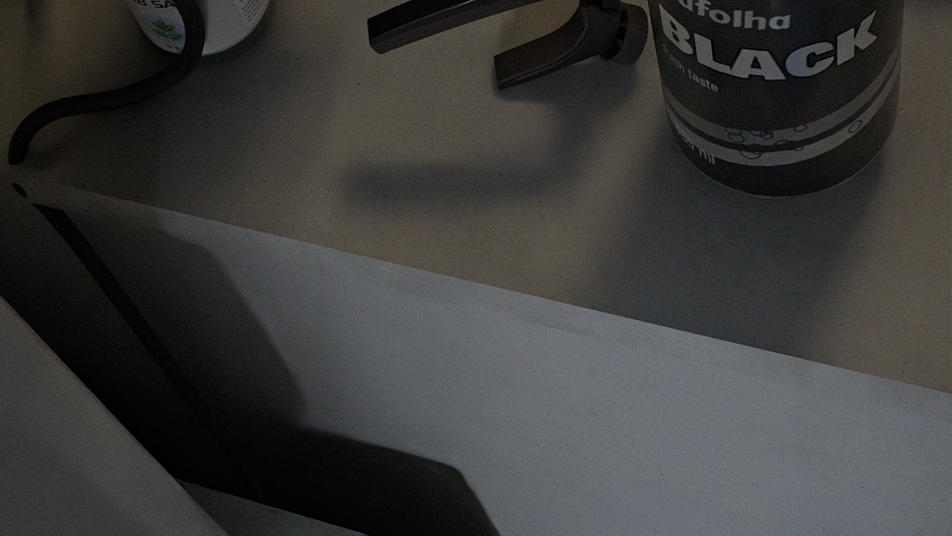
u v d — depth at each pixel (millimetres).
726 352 476
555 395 588
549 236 494
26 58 560
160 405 775
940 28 501
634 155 500
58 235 615
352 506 820
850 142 454
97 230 596
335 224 509
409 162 514
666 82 458
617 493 663
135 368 735
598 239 490
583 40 501
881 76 439
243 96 536
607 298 481
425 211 505
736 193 489
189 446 824
